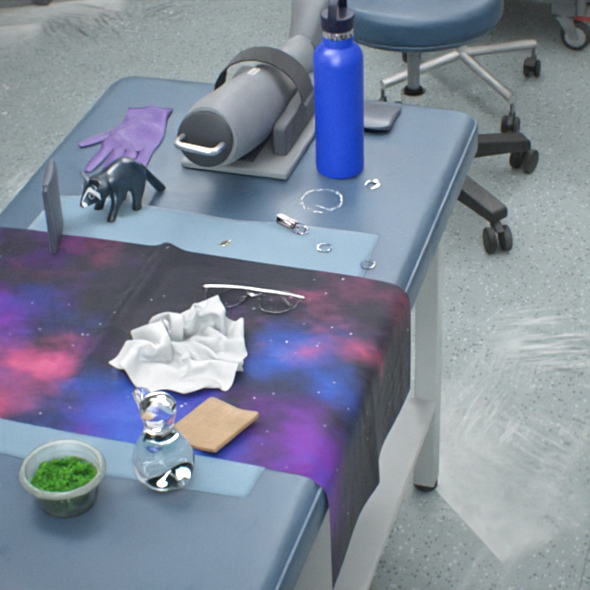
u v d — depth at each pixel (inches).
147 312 78.53
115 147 92.82
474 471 109.88
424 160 90.49
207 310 75.84
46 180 81.93
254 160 89.94
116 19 177.47
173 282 80.72
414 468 107.40
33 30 176.05
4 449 69.86
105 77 164.82
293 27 98.81
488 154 140.99
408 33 123.88
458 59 165.11
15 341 76.85
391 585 100.76
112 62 167.84
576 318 124.86
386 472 97.47
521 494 107.59
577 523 104.80
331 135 87.18
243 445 69.55
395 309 78.72
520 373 119.15
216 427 70.41
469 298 127.83
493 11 126.46
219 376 73.42
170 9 179.10
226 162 84.56
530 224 136.98
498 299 127.54
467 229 136.67
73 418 71.58
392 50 125.48
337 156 87.87
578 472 109.21
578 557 102.01
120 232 85.02
